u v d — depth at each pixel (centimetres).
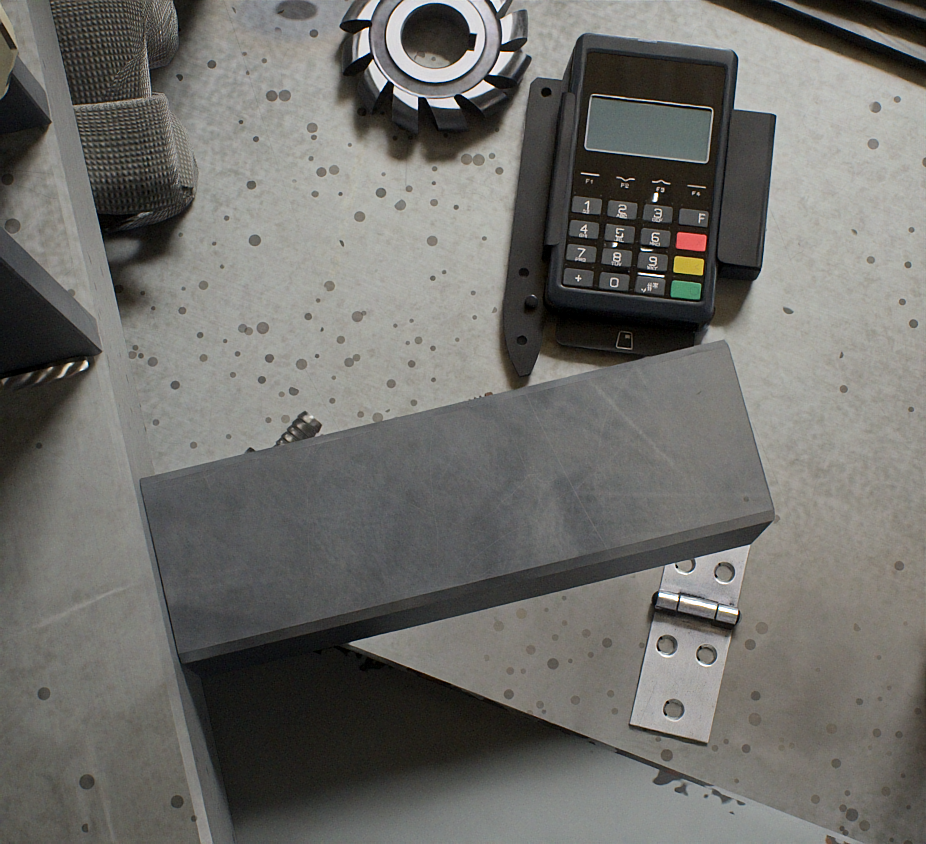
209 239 87.6
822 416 86.3
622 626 84.6
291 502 67.3
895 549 85.3
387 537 67.1
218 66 89.0
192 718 66.3
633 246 85.7
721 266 86.3
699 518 67.2
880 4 88.0
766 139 86.3
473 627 84.6
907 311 87.1
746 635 84.6
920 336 86.9
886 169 88.3
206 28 89.3
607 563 68.0
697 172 86.3
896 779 83.5
